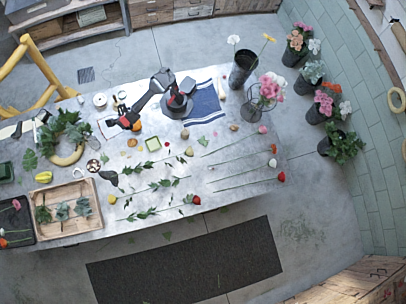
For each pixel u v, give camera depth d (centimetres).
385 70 177.1
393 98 177.0
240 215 245.9
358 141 232.2
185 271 227.4
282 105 279.8
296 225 248.7
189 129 166.8
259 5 290.6
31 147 152.7
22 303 197.3
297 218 250.6
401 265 166.9
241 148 167.3
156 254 228.5
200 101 172.3
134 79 269.2
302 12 262.2
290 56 271.7
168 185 152.0
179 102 157.0
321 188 261.1
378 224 221.7
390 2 143.8
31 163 149.4
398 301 146.3
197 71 177.8
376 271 185.1
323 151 258.5
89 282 214.9
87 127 149.9
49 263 214.1
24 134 154.2
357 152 240.5
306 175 262.8
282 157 168.8
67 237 142.2
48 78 205.4
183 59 281.0
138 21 266.9
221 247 236.1
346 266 242.2
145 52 278.7
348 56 217.6
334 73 245.7
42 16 205.7
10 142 151.6
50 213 143.6
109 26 259.4
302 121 277.8
